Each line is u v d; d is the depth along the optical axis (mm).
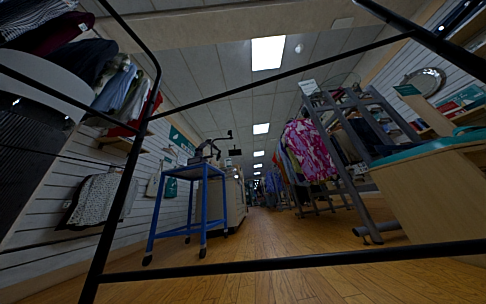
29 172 371
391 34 1919
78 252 994
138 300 541
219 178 2555
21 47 607
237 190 1979
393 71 1949
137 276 293
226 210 1485
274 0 1447
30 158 373
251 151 5960
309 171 1104
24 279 755
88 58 829
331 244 769
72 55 854
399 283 402
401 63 1842
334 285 439
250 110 3306
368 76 2317
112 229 373
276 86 2724
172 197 2238
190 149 3224
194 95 2612
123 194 420
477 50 1158
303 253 714
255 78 2476
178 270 279
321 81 2793
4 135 338
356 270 497
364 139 1308
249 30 1548
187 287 575
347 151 1551
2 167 327
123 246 1325
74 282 854
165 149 2242
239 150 5055
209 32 1507
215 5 1413
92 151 1180
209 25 1449
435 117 822
